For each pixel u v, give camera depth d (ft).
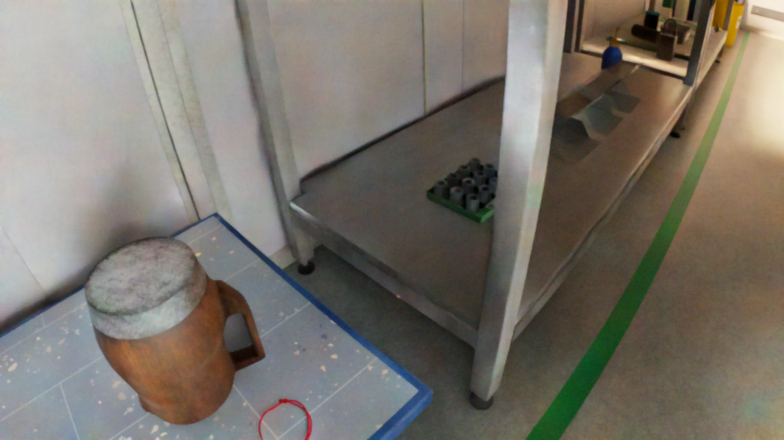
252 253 2.094
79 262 2.202
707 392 2.175
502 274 1.696
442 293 2.153
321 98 3.075
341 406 1.405
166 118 2.299
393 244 2.487
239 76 2.541
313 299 1.828
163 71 2.176
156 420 1.364
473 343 2.070
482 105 4.026
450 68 4.016
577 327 2.736
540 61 1.162
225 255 2.094
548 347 2.637
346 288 3.222
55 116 1.840
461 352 2.680
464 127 3.655
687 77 4.380
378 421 1.351
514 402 2.350
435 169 3.122
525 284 2.151
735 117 5.298
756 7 9.945
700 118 5.279
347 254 2.619
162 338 1.088
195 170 2.565
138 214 2.387
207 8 2.213
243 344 1.643
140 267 1.184
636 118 3.676
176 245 1.275
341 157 3.457
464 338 2.108
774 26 9.813
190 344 1.151
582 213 2.585
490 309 1.853
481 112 3.894
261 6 2.216
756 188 3.833
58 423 1.327
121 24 1.906
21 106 1.695
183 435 1.319
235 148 2.728
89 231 2.190
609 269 3.140
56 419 1.340
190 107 2.381
